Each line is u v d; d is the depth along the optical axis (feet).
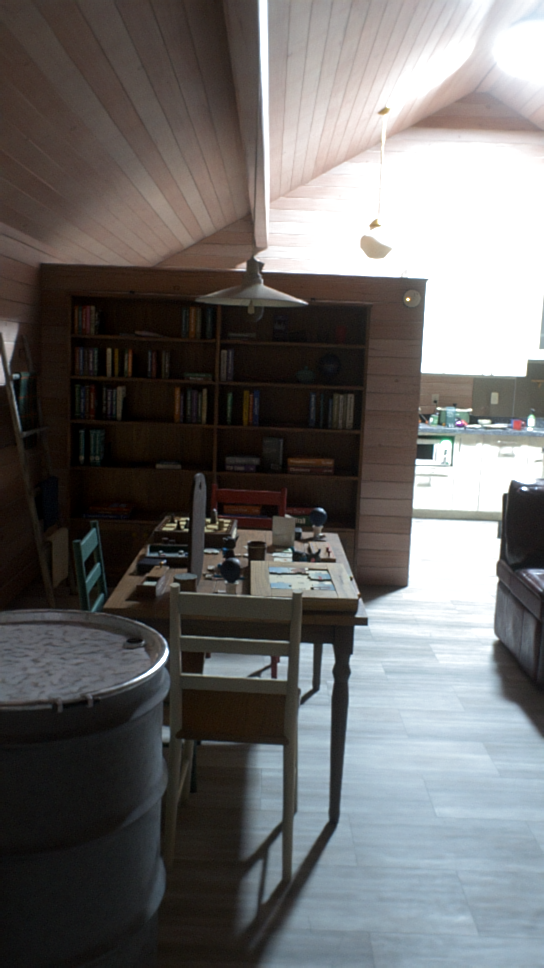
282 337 18.294
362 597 18.525
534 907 8.195
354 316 18.666
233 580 9.456
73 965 5.874
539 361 29.063
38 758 5.602
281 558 11.415
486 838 9.341
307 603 9.104
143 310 18.663
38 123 12.246
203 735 8.342
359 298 18.656
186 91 14.087
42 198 15.632
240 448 19.084
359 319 18.674
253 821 9.493
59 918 5.821
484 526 27.107
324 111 20.192
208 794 10.033
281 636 9.221
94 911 5.964
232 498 14.158
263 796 10.035
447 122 28.031
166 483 19.201
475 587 19.714
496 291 27.666
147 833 6.361
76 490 18.797
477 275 27.597
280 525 12.168
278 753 11.129
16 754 5.559
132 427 19.026
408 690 13.417
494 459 27.640
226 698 9.161
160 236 24.483
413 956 7.457
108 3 9.942
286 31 13.792
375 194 28.359
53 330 18.776
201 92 14.508
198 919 7.828
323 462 18.298
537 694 13.466
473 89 27.545
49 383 18.940
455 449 27.572
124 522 18.288
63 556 17.144
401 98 23.217
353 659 14.697
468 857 8.970
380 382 18.912
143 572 10.409
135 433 19.044
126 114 13.693
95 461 18.231
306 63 15.940
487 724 12.275
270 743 8.317
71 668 6.354
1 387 16.134
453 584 19.902
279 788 10.234
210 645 8.124
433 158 28.192
